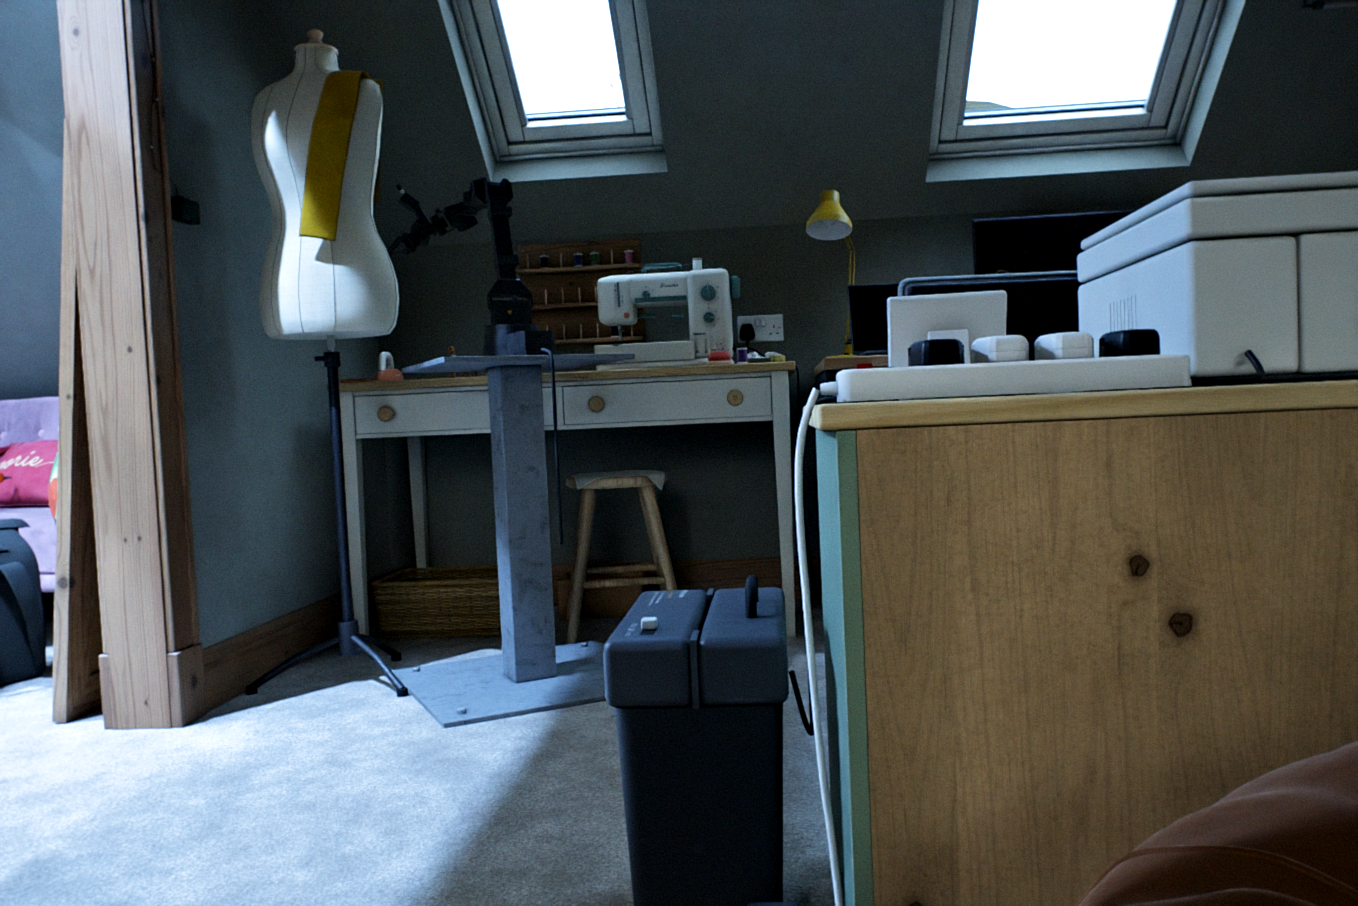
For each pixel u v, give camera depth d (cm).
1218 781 92.1
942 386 94.4
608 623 316.4
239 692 250.1
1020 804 93.7
